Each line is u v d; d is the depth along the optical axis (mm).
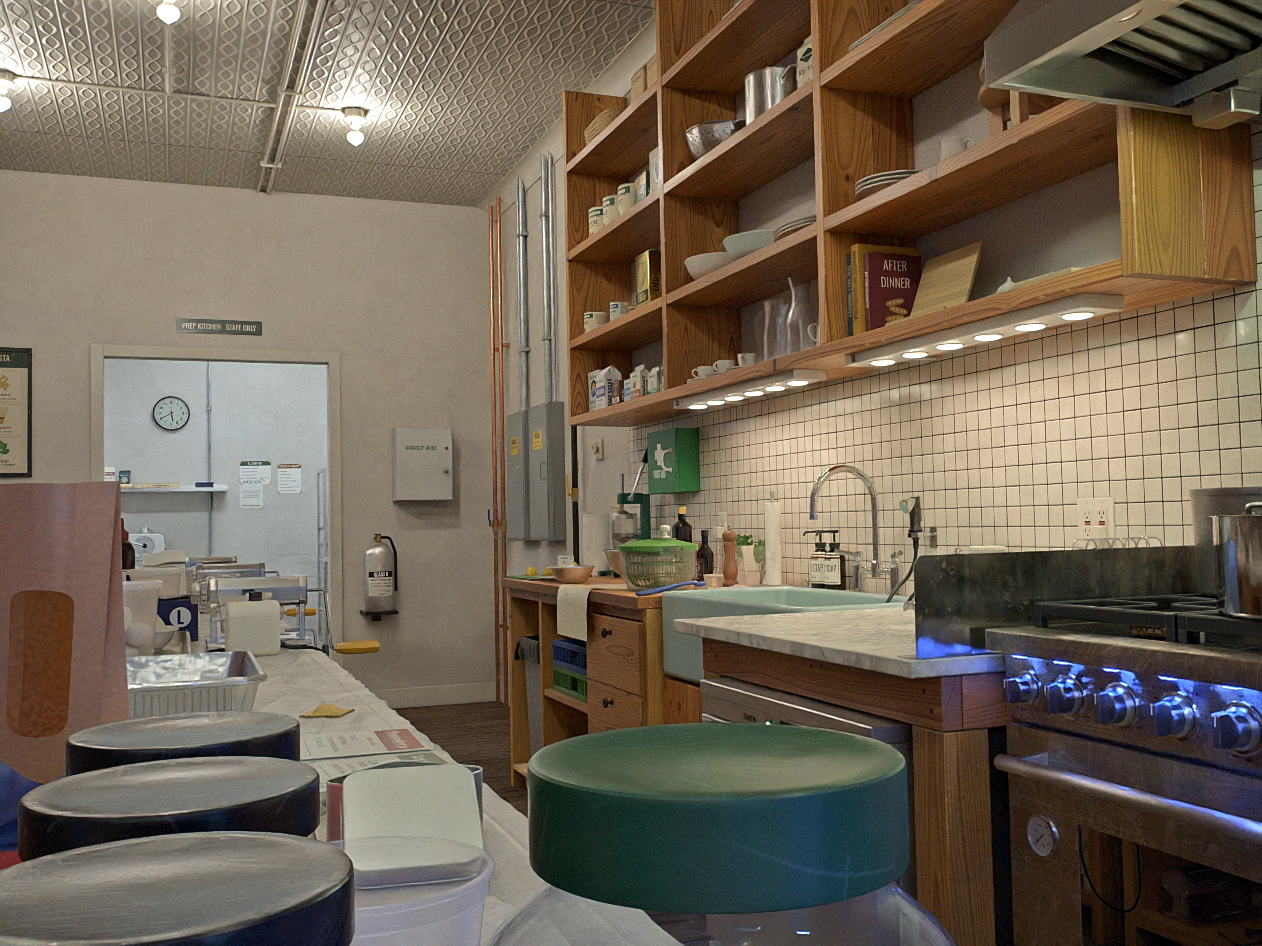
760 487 4318
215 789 330
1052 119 2434
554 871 218
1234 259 2314
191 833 279
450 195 7579
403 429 7471
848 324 3293
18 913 225
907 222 3211
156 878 246
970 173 2762
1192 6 1987
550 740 4778
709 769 228
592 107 5498
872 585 3629
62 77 5490
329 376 7455
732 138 3823
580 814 212
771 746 250
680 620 2735
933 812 1923
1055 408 2874
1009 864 2083
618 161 5279
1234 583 1550
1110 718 1663
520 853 841
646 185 4822
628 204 4951
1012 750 1897
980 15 2861
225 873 249
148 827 297
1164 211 2255
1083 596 2009
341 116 6086
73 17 4855
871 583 3634
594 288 5457
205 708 1339
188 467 10980
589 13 4920
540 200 6883
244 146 6529
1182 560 2093
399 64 5419
